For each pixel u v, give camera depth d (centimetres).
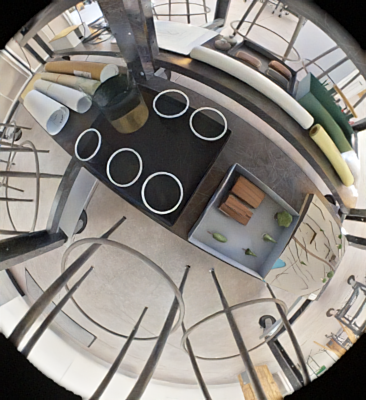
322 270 30.6
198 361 55.1
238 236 33.3
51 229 34.4
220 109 34.4
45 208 58.5
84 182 42.7
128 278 57.7
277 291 57.2
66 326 54.7
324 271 30.2
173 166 33.7
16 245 19.4
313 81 24.4
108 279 57.6
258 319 56.6
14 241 18.9
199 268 57.9
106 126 34.0
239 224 33.4
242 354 16.4
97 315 56.6
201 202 33.7
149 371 9.8
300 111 29.5
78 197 42.5
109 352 54.9
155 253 58.1
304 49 47.4
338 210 42.1
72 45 33.8
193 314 57.0
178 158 33.7
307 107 30.9
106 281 57.5
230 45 33.4
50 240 35.1
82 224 52.9
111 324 56.5
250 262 33.1
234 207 29.8
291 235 32.2
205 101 34.5
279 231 33.3
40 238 31.3
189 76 38.2
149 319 56.9
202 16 63.4
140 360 54.9
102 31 35.9
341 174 30.7
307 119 29.6
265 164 34.0
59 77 30.0
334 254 29.8
